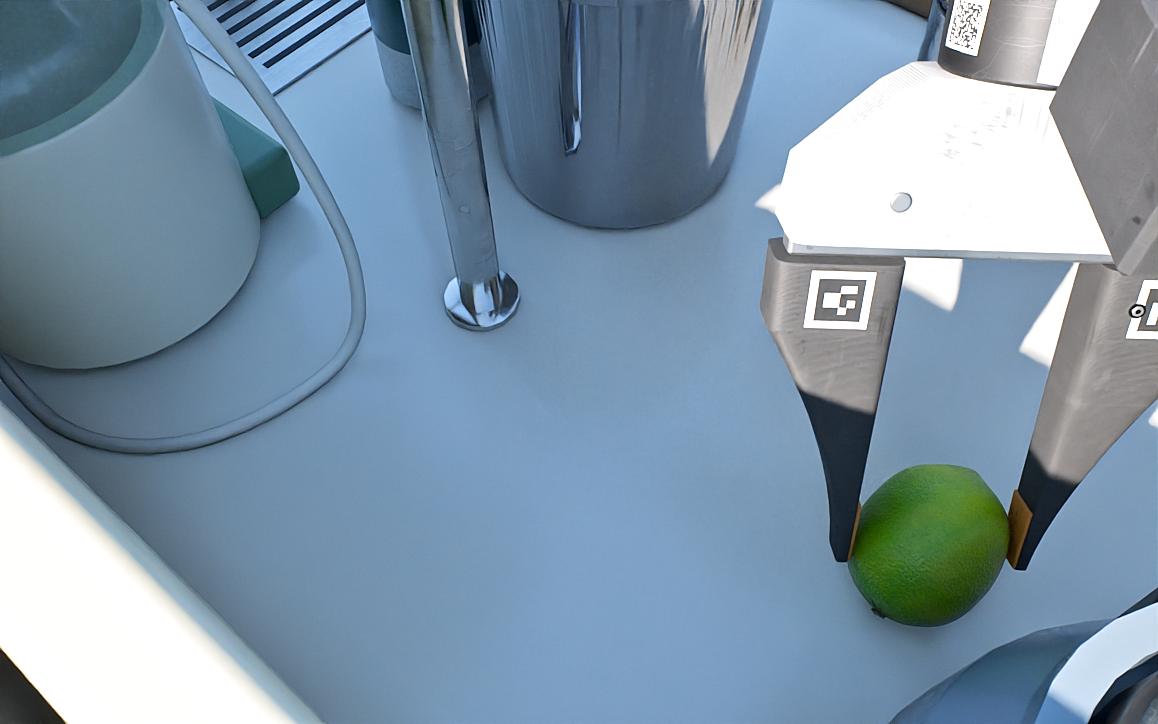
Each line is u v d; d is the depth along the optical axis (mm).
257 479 388
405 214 463
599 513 376
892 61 513
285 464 391
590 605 357
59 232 342
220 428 394
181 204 372
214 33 297
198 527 377
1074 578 359
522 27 364
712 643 348
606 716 336
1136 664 230
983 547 319
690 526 373
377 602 359
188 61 368
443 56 311
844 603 356
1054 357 312
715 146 424
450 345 421
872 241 275
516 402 405
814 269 282
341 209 465
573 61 365
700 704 337
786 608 355
